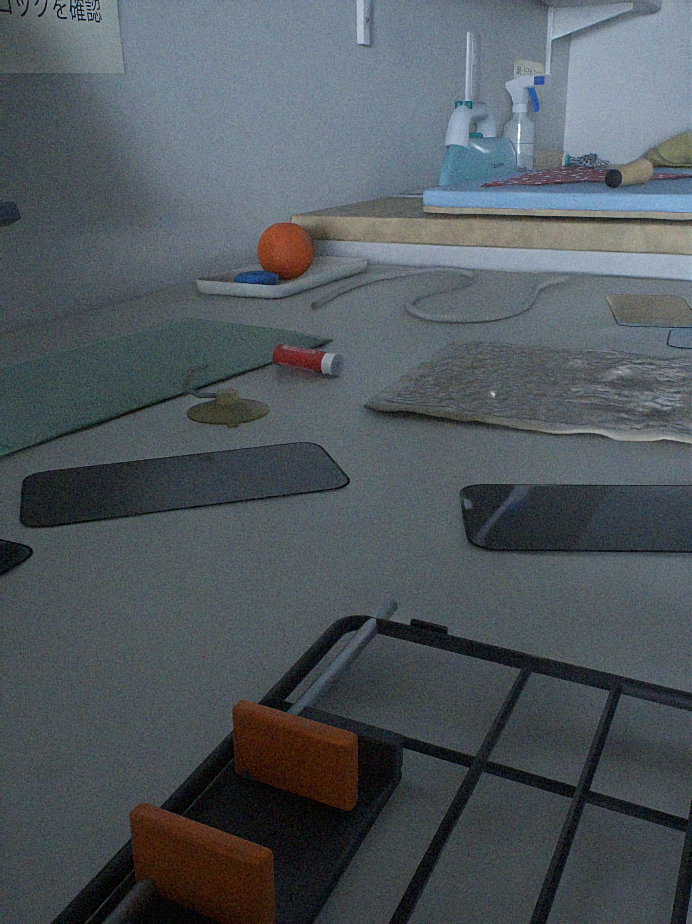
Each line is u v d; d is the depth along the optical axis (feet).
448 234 3.519
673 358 2.009
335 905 0.636
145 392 1.830
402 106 4.693
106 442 1.583
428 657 0.929
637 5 6.862
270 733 0.702
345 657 0.872
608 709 0.797
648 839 0.690
